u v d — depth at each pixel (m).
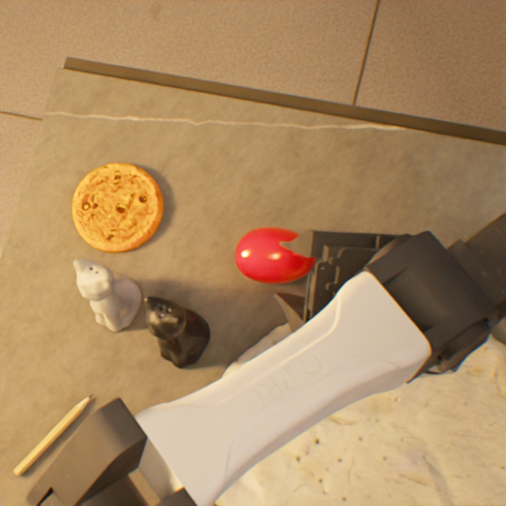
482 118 2.036
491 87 2.047
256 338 1.104
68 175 1.193
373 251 0.928
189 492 0.694
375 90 2.094
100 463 0.712
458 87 2.061
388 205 1.109
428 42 2.095
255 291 1.116
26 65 2.269
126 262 1.154
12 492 1.118
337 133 1.139
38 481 0.759
